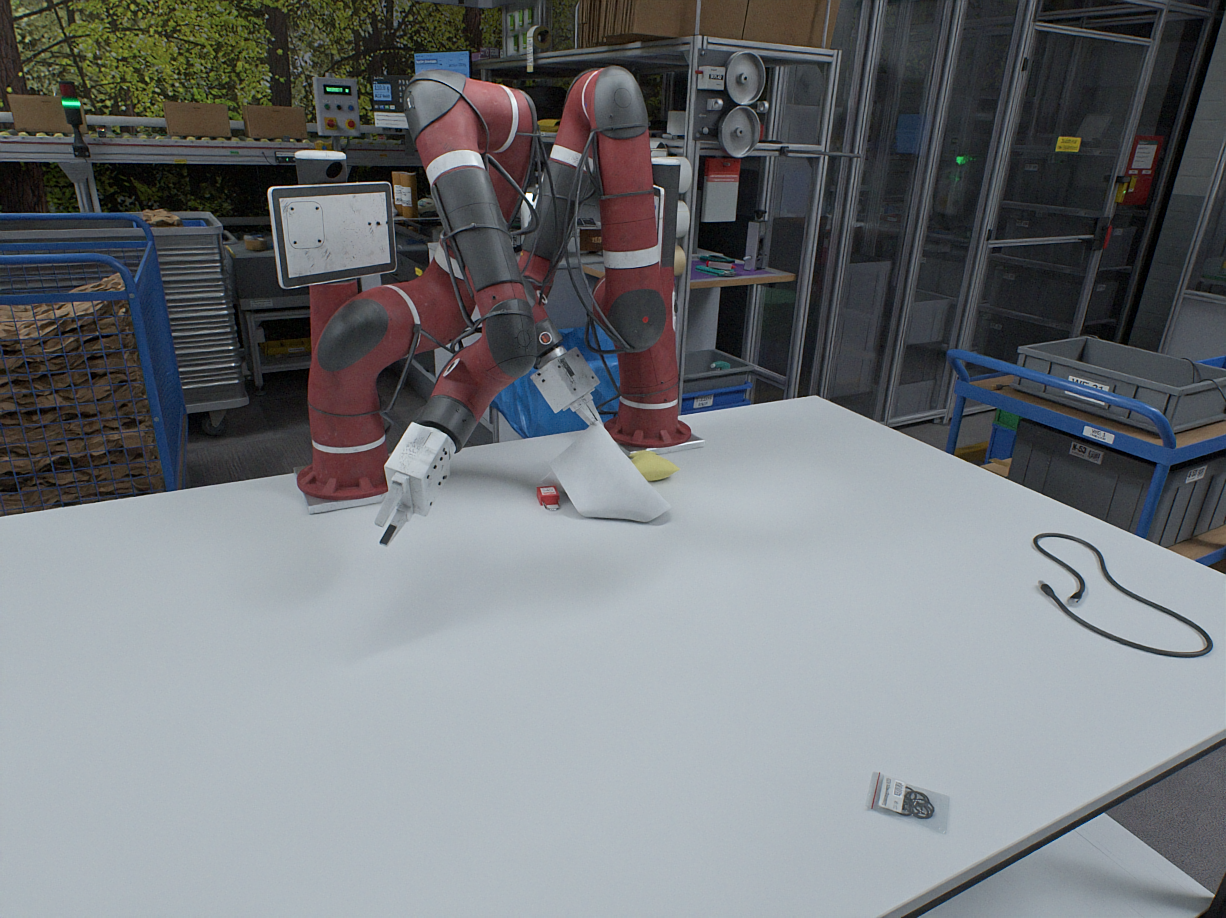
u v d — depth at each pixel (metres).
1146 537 1.832
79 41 4.445
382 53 5.218
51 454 2.496
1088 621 1.258
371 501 1.539
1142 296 5.028
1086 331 5.373
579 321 3.250
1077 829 1.635
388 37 5.204
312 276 1.384
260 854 0.809
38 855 0.799
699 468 1.763
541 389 1.540
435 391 1.252
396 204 4.332
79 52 4.462
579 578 1.319
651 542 1.442
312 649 1.119
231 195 5.071
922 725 1.022
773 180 3.421
